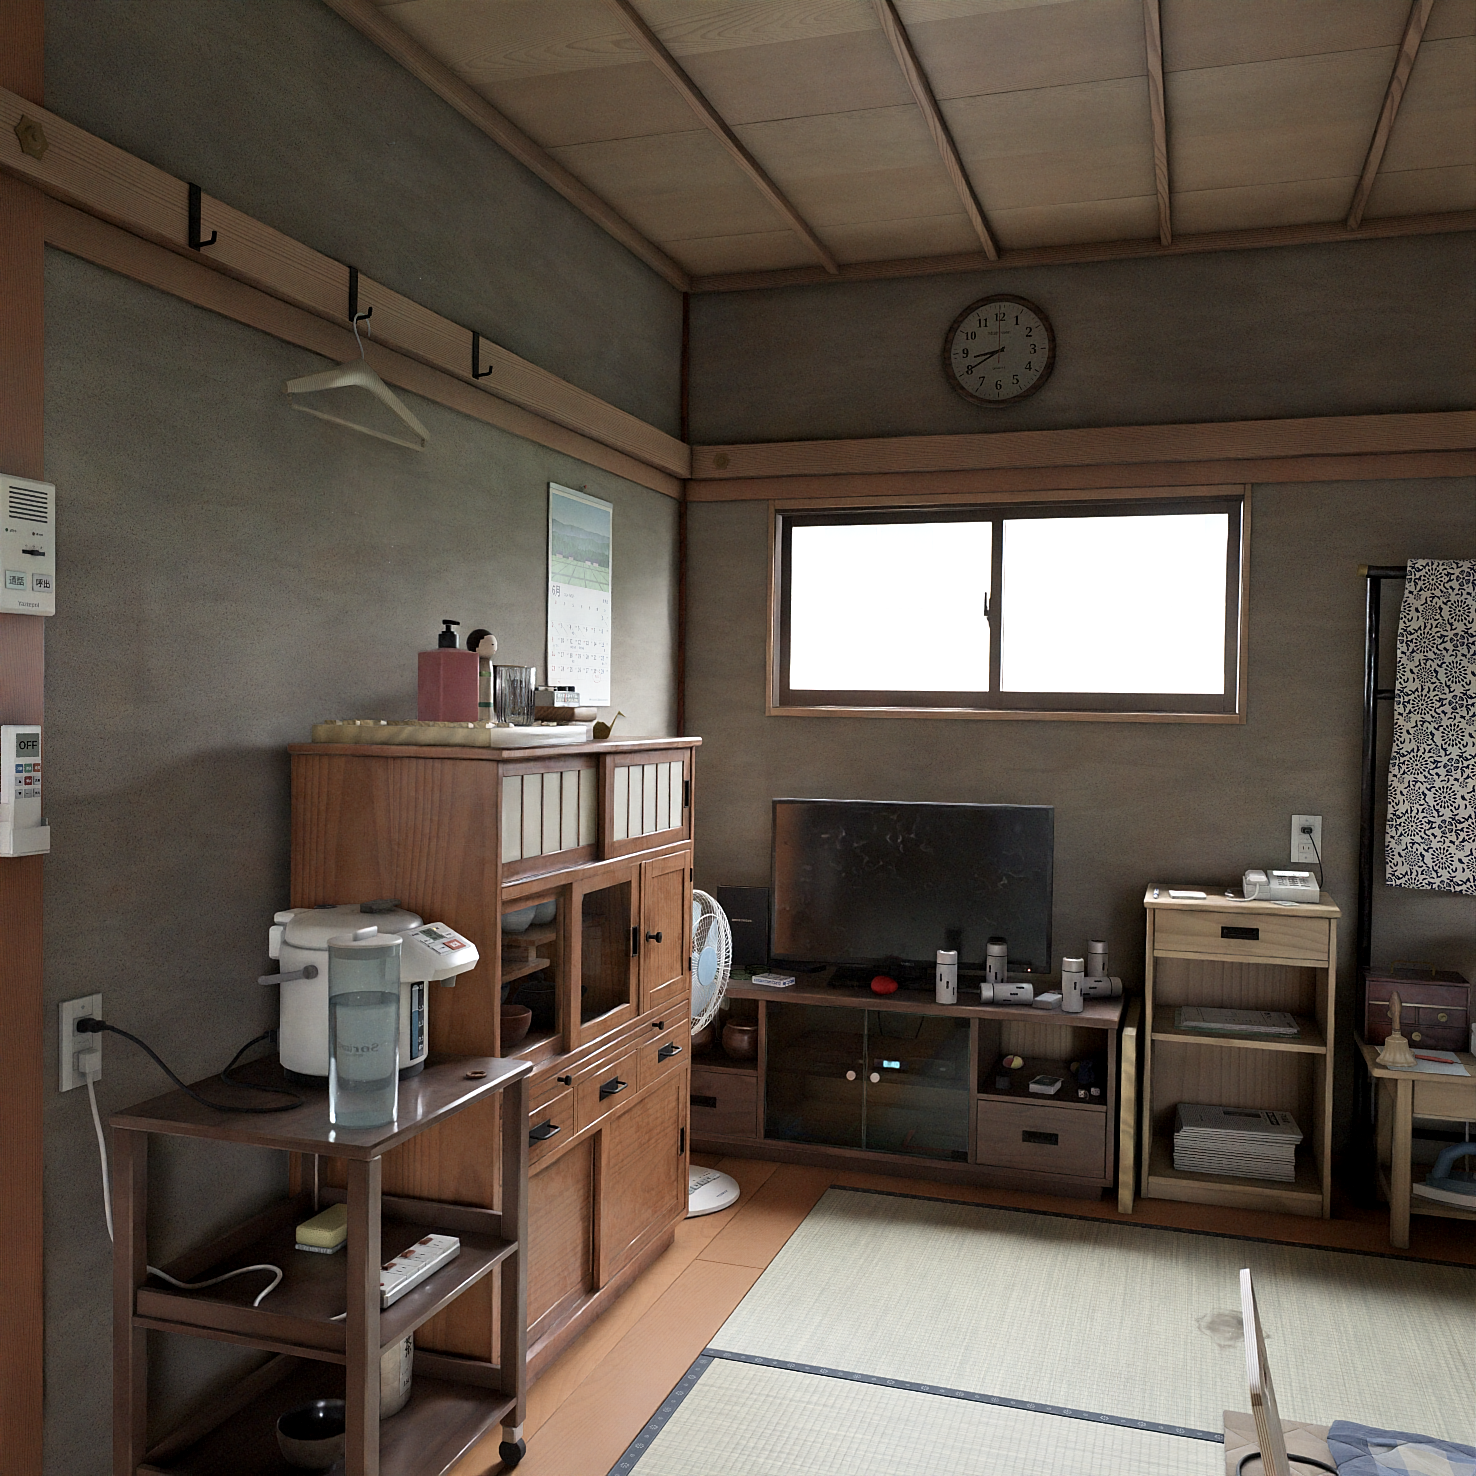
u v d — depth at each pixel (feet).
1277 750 11.766
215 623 7.070
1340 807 11.622
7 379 5.748
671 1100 9.705
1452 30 8.219
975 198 10.960
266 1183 7.563
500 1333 7.017
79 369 6.179
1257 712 11.809
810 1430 7.419
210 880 7.078
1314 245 11.594
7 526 5.660
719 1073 11.749
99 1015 6.346
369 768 7.370
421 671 7.901
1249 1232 10.321
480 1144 7.211
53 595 5.895
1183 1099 11.948
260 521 7.391
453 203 9.207
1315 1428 7.462
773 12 8.118
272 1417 6.755
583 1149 8.451
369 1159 5.662
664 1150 9.596
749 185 10.838
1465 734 11.029
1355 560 11.547
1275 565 11.740
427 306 8.928
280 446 7.537
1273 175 10.482
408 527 8.772
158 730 6.699
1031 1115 10.943
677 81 8.846
